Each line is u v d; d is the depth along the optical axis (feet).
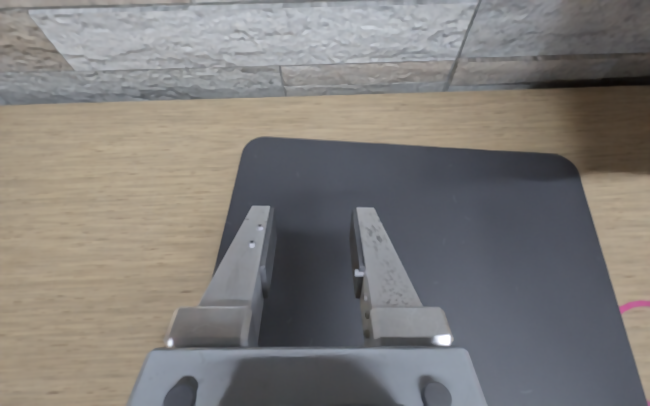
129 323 0.689
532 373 0.633
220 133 0.907
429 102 0.955
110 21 0.807
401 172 0.832
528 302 0.691
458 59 0.953
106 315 0.696
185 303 0.707
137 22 0.811
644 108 0.944
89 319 0.693
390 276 0.374
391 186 0.815
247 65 0.933
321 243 0.750
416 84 1.030
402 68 0.972
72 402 0.626
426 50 0.913
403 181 0.821
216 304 0.336
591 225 0.768
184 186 0.833
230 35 0.850
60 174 0.850
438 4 0.800
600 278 0.713
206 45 0.873
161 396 0.234
